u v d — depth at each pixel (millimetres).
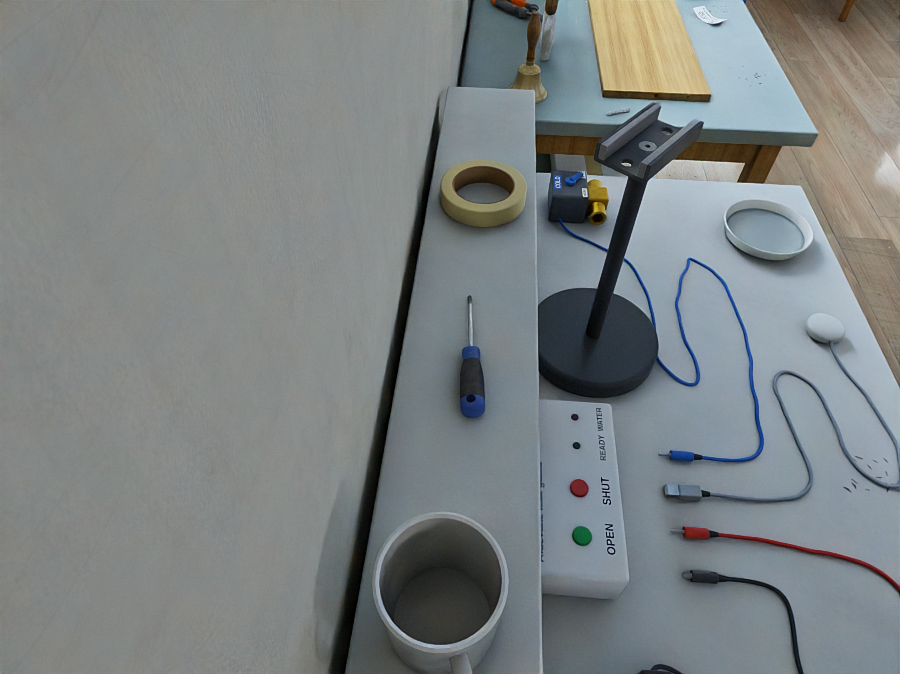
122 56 140
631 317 758
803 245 874
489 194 729
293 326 280
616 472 585
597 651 537
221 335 203
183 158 171
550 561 529
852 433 682
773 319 794
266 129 231
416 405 531
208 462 200
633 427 687
